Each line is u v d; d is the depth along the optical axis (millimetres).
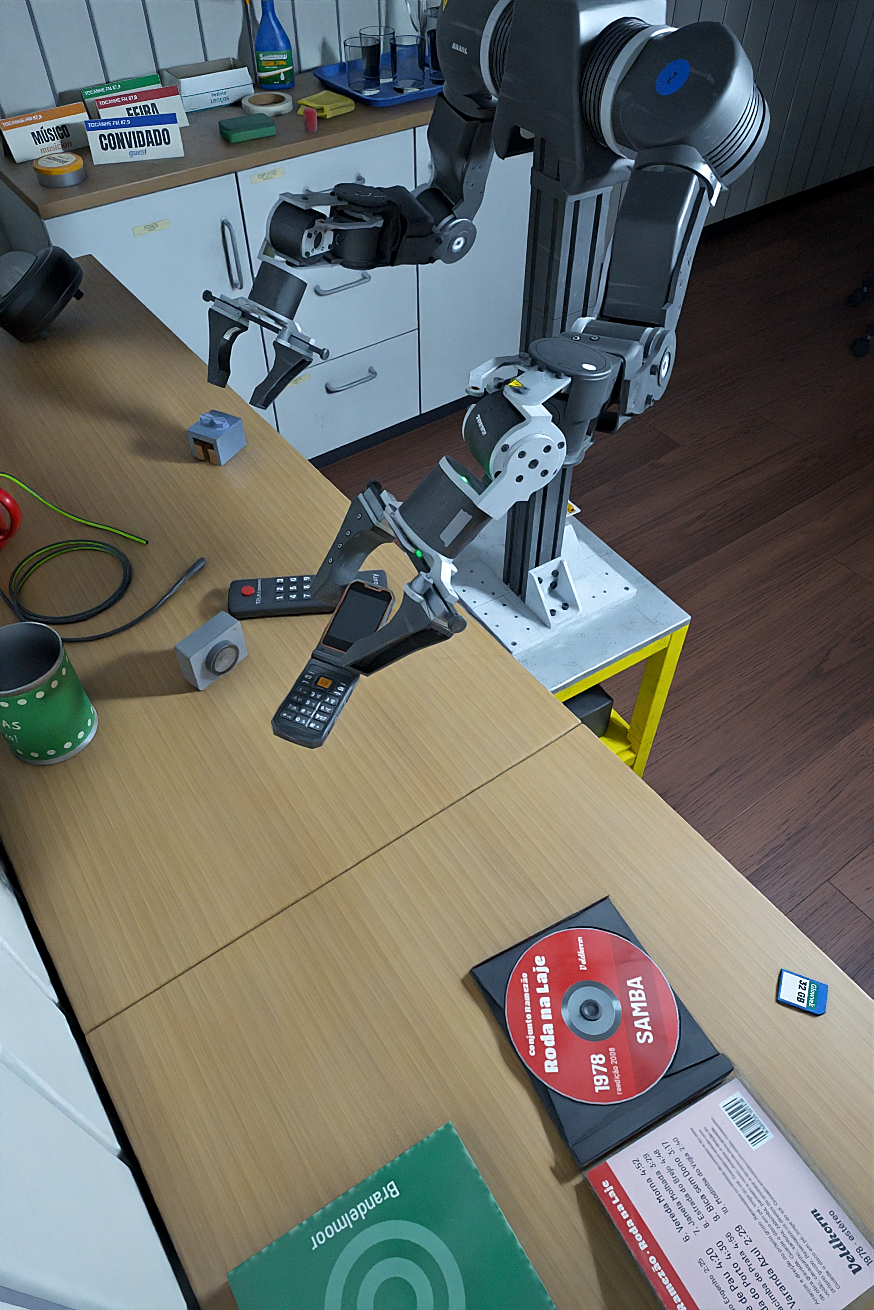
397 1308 477
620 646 1275
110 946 639
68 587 897
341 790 728
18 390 1152
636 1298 496
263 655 830
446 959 630
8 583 902
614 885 667
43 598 886
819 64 3073
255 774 739
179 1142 552
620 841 693
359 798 722
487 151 1009
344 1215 506
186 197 1670
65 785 734
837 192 3599
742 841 1588
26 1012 495
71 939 643
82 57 1790
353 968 626
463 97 947
